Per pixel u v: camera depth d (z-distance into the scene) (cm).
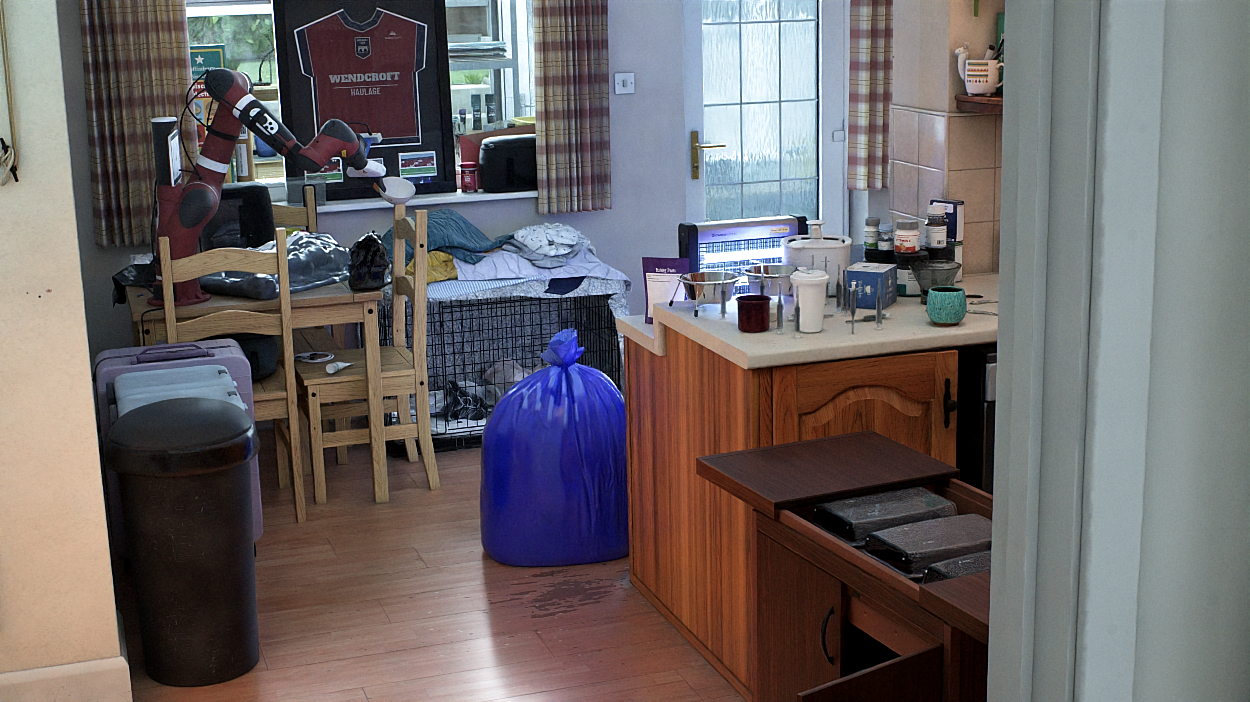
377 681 429.7
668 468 453.0
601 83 673.8
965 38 457.9
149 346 519.9
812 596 324.4
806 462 360.5
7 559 401.2
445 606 479.7
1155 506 131.4
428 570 508.8
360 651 449.1
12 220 385.6
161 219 540.6
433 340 684.1
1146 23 120.3
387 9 667.9
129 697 416.7
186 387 474.9
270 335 559.4
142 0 613.6
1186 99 124.4
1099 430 126.3
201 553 419.8
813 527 324.7
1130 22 119.8
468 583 497.3
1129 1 119.4
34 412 396.2
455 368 689.3
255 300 547.5
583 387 504.8
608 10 682.5
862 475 350.4
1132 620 131.2
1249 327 130.8
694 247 463.6
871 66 720.7
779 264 448.1
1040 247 128.5
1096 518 128.0
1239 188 127.8
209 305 541.3
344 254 586.7
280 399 548.5
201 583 421.6
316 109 663.7
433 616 472.4
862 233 748.1
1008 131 132.4
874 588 302.4
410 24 671.3
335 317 556.0
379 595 489.3
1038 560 134.4
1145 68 121.0
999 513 139.6
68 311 394.1
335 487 593.1
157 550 418.7
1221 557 134.8
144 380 482.4
